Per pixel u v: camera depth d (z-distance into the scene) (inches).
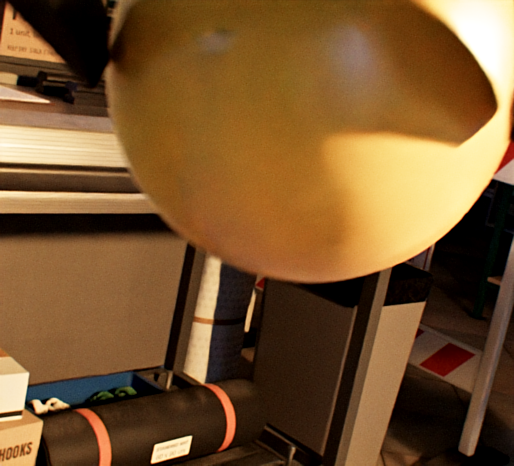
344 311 88.92
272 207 6.75
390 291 88.92
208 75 6.47
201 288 102.48
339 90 6.36
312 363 92.14
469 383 100.70
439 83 6.60
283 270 7.39
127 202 57.02
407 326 93.28
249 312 126.12
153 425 73.39
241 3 6.41
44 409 80.68
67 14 6.57
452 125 6.72
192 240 7.67
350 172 6.55
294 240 6.97
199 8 6.53
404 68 6.46
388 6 6.41
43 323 87.26
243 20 6.38
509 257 97.01
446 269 200.48
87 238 88.01
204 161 6.71
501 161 97.84
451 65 6.64
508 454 108.85
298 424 93.89
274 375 95.92
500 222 161.65
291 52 6.32
